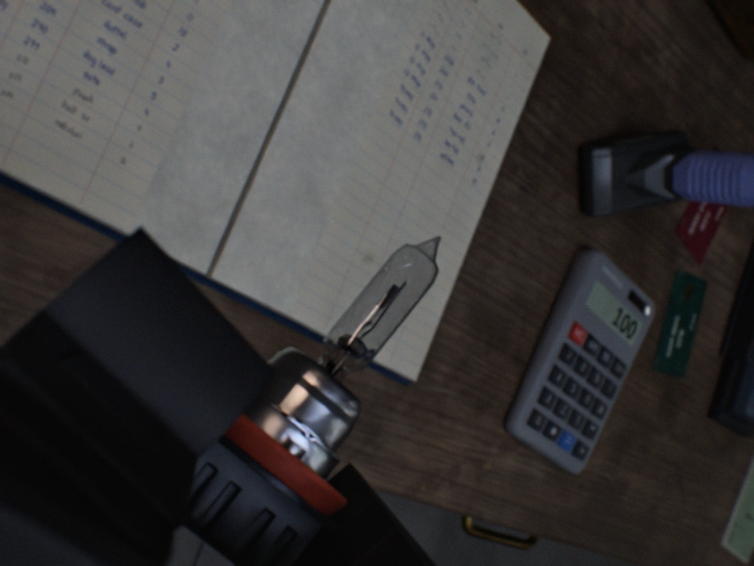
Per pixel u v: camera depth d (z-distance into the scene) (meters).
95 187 0.452
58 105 0.435
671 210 0.812
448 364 0.655
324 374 0.152
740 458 0.964
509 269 0.683
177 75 0.471
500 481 0.711
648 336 0.817
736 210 0.886
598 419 0.759
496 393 0.693
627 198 0.715
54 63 0.431
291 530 0.148
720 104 0.840
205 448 0.092
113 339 0.089
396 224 0.585
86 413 0.080
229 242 0.511
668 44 0.773
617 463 0.814
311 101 0.532
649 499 0.858
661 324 0.828
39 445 0.073
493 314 0.678
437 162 0.601
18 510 0.051
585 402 0.738
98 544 0.053
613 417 0.800
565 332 0.709
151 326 0.091
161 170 0.473
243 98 0.502
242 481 0.145
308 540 0.149
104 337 0.089
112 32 0.447
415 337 0.612
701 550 0.938
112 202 0.458
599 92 0.722
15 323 0.450
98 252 0.473
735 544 0.981
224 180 0.502
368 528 0.157
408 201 0.589
